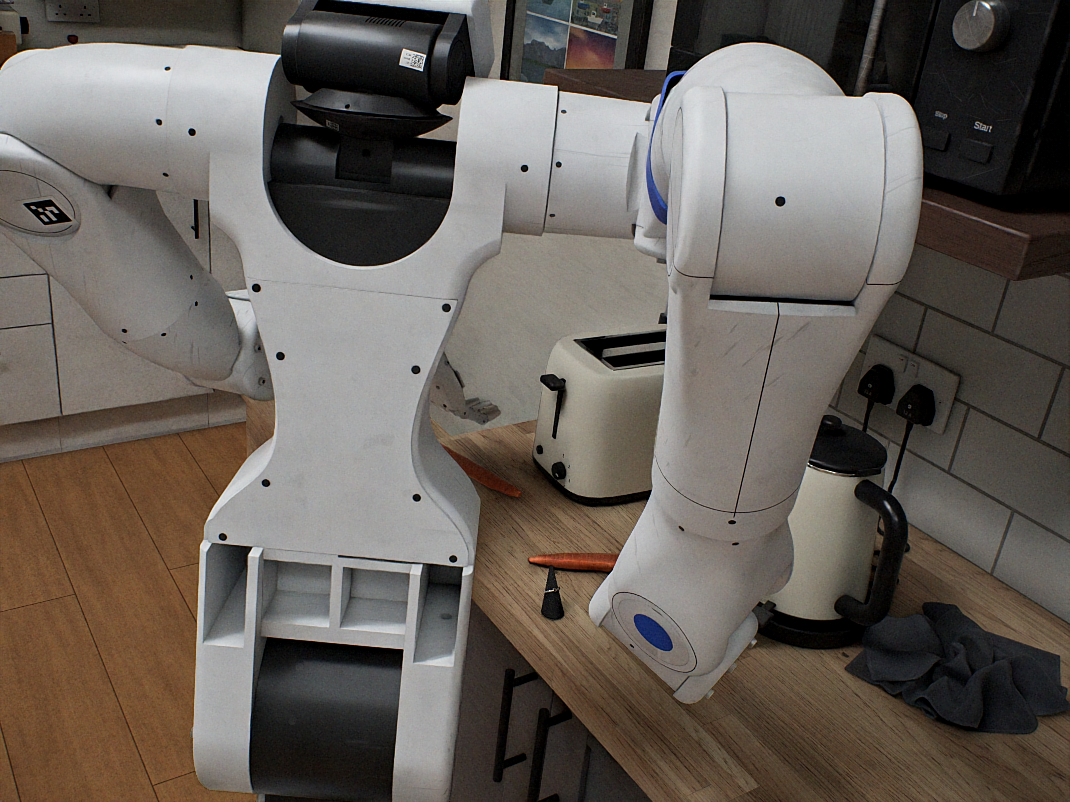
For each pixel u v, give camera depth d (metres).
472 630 1.402
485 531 1.347
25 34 3.099
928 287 1.392
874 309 0.434
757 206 0.408
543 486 1.463
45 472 3.035
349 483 0.759
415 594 0.770
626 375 1.363
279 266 0.708
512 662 1.322
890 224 0.405
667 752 1.031
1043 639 1.265
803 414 0.487
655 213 0.649
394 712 0.800
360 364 0.730
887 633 1.212
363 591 0.840
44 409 2.996
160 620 2.510
